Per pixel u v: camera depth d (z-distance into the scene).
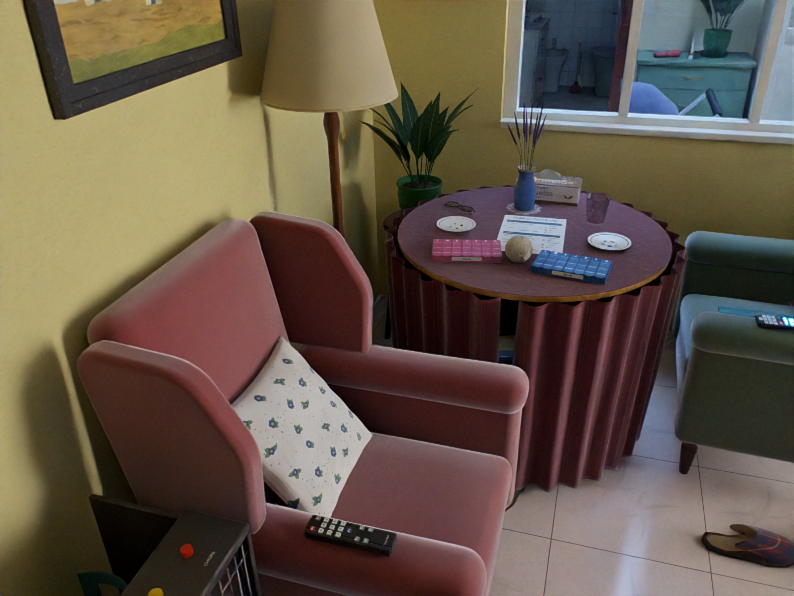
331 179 2.001
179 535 1.190
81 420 1.384
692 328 2.036
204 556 1.149
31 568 1.301
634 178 2.674
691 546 2.033
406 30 2.662
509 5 2.554
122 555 1.363
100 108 1.327
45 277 1.245
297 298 1.856
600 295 1.888
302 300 1.854
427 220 2.359
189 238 1.675
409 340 2.185
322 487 1.581
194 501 1.330
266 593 1.390
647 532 2.083
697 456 2.370
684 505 2.175
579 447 2.126
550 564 1.987
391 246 2.203
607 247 2.112
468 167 2.850
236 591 1.257
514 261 2.040
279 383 1.641
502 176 2.826
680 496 2.209
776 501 2.182
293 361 1.724
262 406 1.564
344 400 1.937
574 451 2.142
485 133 2.762
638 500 2.197
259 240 1.802
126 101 1.396
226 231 1.661
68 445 1.357
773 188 2.544
